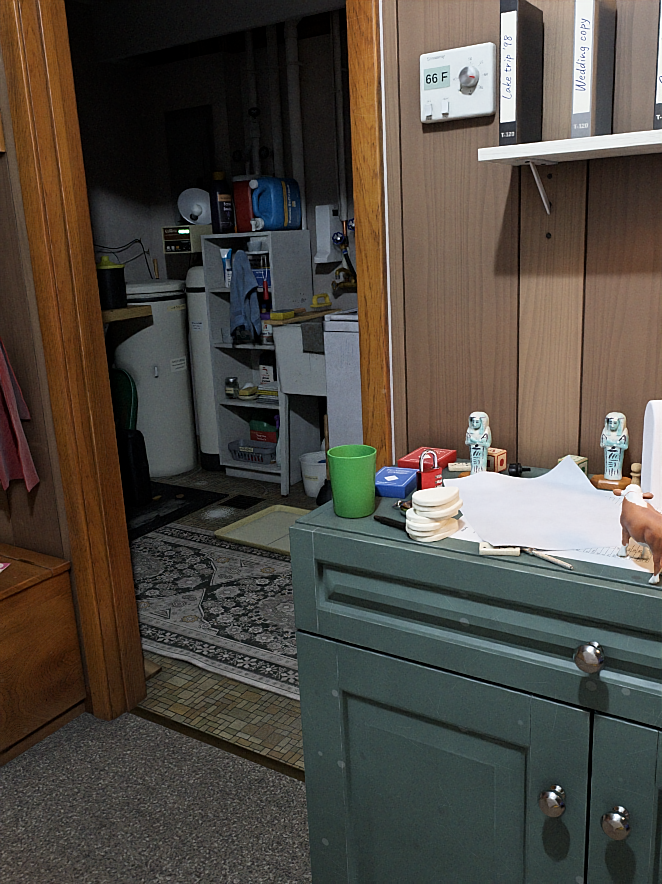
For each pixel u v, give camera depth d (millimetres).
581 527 1024
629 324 1162
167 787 1839
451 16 1196
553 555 943
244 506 3746
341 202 3907
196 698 2193
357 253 1370
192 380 4666
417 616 1012
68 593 2052
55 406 1908
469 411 1334
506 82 1061
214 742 1991
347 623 1072
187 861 1617
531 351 1251
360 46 1274
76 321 1883
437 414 1368
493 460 1257
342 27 3760
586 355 1206
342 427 2946
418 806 1082
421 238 1307
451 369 1334
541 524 1041
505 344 1272
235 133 4161
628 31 1073
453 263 1287
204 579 2950
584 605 880
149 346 4109
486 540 987
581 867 962
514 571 917
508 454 1314
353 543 1034
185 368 4271
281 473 3823
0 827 1738
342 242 3912
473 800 1029
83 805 1794
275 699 2169
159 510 3735
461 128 1228
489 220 1238
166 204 4455
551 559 921
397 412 1410
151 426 4215
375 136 1294
